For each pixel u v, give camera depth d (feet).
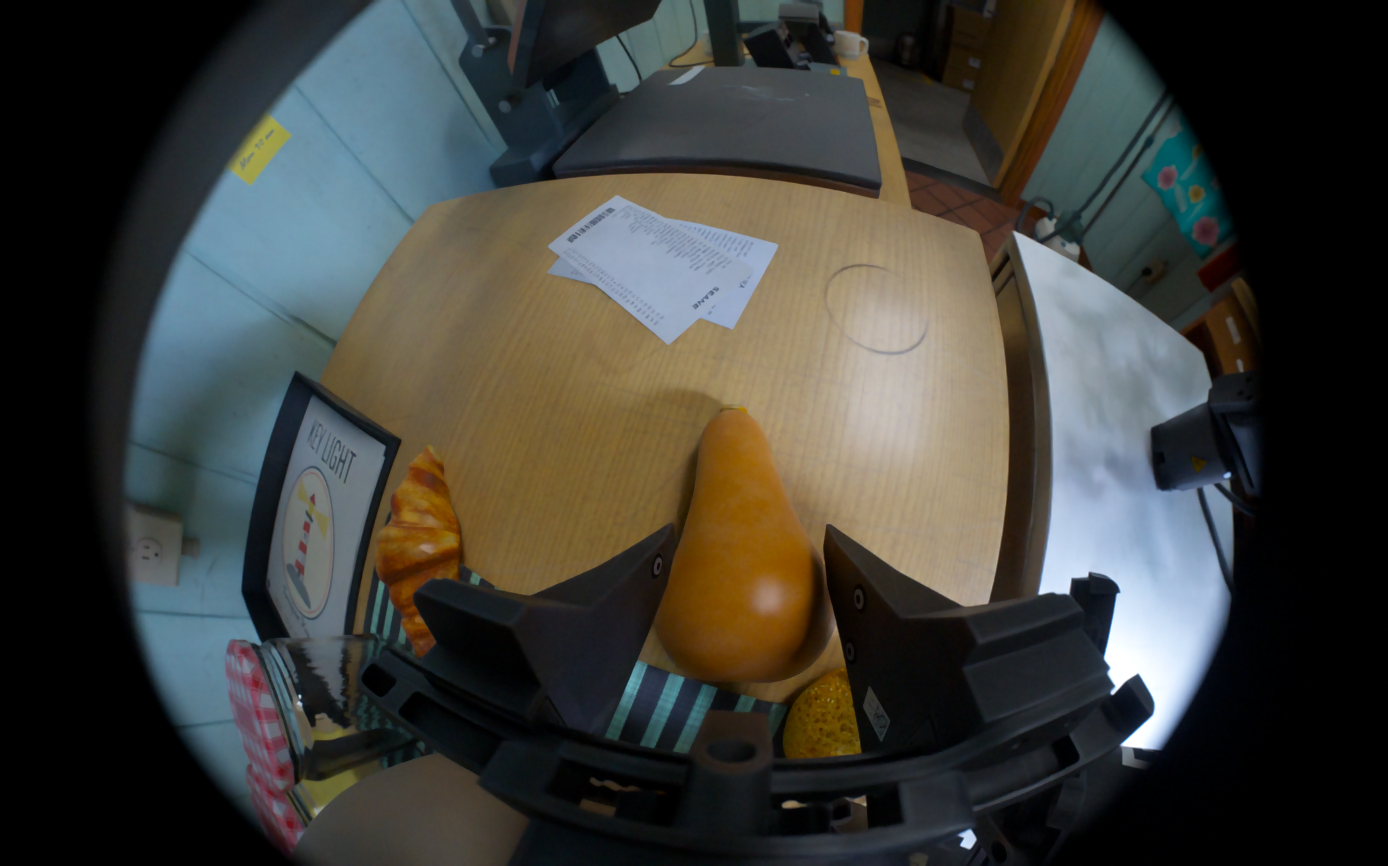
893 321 0.598
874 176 0.832
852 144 0.910
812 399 0.579
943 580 0.425
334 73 0.483
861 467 0.523
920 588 0.203
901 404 0.542
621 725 0.434
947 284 0.601
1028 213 3.658
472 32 0.671
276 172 0.505
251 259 0.552
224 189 0.345
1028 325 0.555
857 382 0.573
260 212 0.516
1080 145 1.917
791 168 0.914
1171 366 0.336
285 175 0.545
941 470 0.488
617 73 2.022
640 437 0.615
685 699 0.439
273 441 0.777
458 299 0.869
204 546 0.450
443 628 0.170
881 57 7.075
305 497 0.753
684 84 1.315
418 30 0.662
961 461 0.483
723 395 0.613
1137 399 0.371
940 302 0.590
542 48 0.675
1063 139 2.076
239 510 0.630
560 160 1.168
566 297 0.769
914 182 4.323
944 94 5.655
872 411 0.550
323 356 0.976
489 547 0.595
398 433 0.747
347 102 0.613
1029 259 0.567
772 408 0.588
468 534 0.612
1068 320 0.492
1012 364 0.629
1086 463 0.391
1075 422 0.424
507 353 0.747
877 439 0.532
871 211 0.707
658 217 0.804
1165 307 1.367
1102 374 0.427
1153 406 0.344
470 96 1.124
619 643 0.259
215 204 0.336
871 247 0.667
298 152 0.547
